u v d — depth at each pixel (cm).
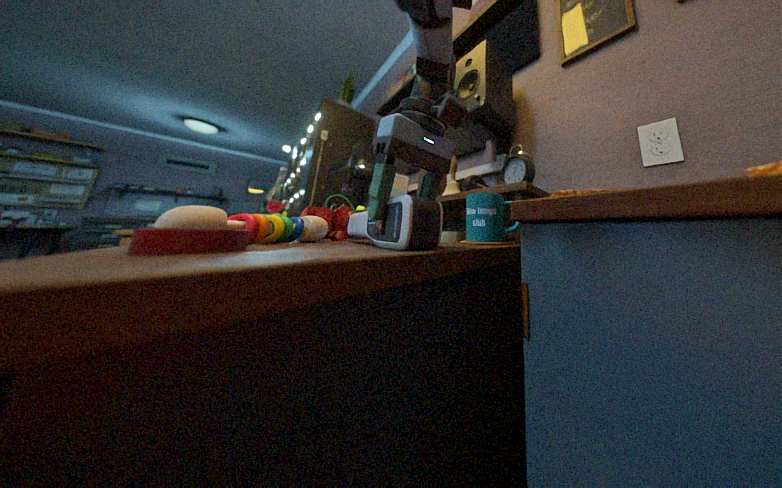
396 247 19.9
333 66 186.7
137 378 8.1
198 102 244.8
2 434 6.4
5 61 189.1
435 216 21.7
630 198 14.5
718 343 11.2
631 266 14.2
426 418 18.4
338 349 13.6
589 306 15.5
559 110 64.2
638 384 13.0
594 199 16.1
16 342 6.3
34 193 258.0
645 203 13.9
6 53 180.2
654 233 13.7
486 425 24.8
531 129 70.1
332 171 124.7
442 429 19.6
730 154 38.8
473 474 22.2
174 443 8.6
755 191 10.9
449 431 20.3
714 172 39.8
